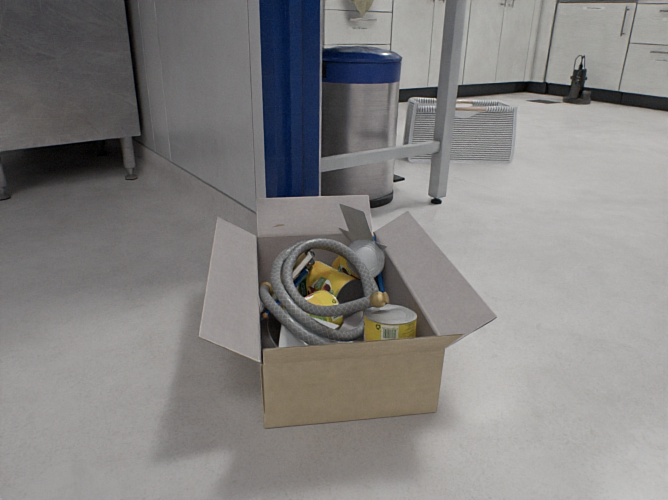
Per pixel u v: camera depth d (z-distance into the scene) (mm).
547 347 850
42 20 1392
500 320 928
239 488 581
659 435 664
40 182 1677
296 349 569
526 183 1753
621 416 698
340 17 2963
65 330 873
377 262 940
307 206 1029
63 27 1428
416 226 952
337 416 678
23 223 1333
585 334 888
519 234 1317
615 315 949
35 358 797
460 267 1130
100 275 1065
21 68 1402
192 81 1263
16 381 745
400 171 1865
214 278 746
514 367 799
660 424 683
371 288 889
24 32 1377
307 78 979
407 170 1880
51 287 1013
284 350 567
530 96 4061
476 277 1086
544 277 1091
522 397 734
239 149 1130
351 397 668
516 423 685
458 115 2138
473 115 1936
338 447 642
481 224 1379
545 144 2359
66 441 640
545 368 797
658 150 2305
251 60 996
